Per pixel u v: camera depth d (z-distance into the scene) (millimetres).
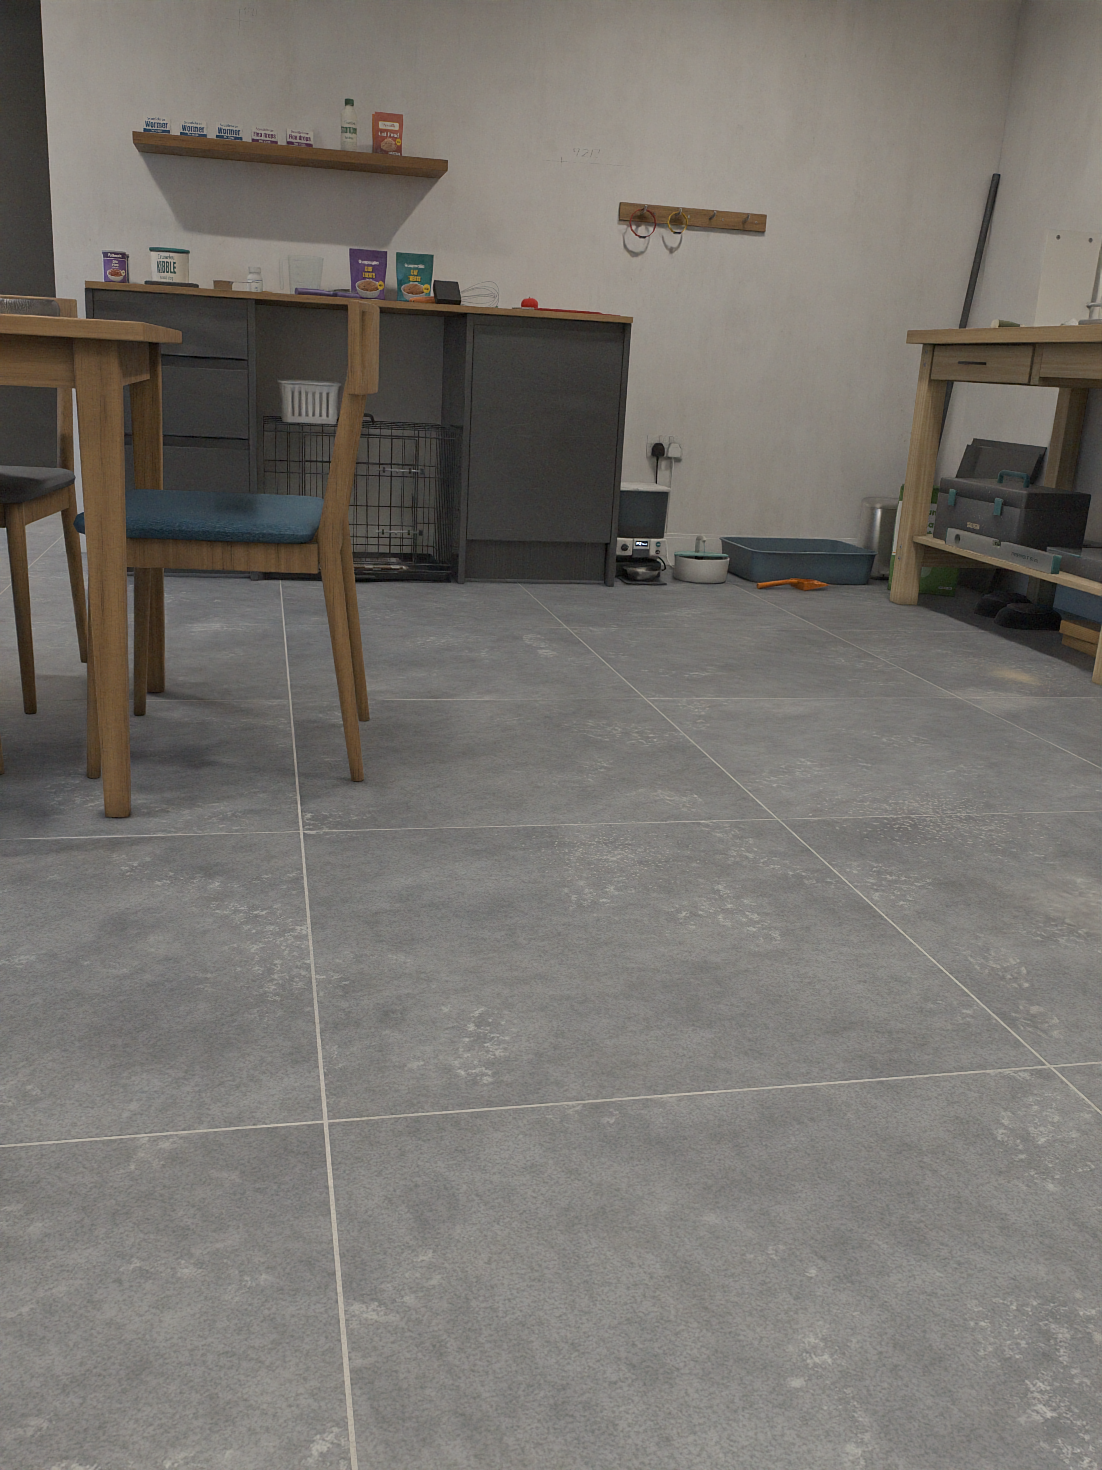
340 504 2104
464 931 1674
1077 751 2684
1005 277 4785
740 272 4722
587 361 4154
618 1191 1162
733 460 4922
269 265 4367
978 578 4726
